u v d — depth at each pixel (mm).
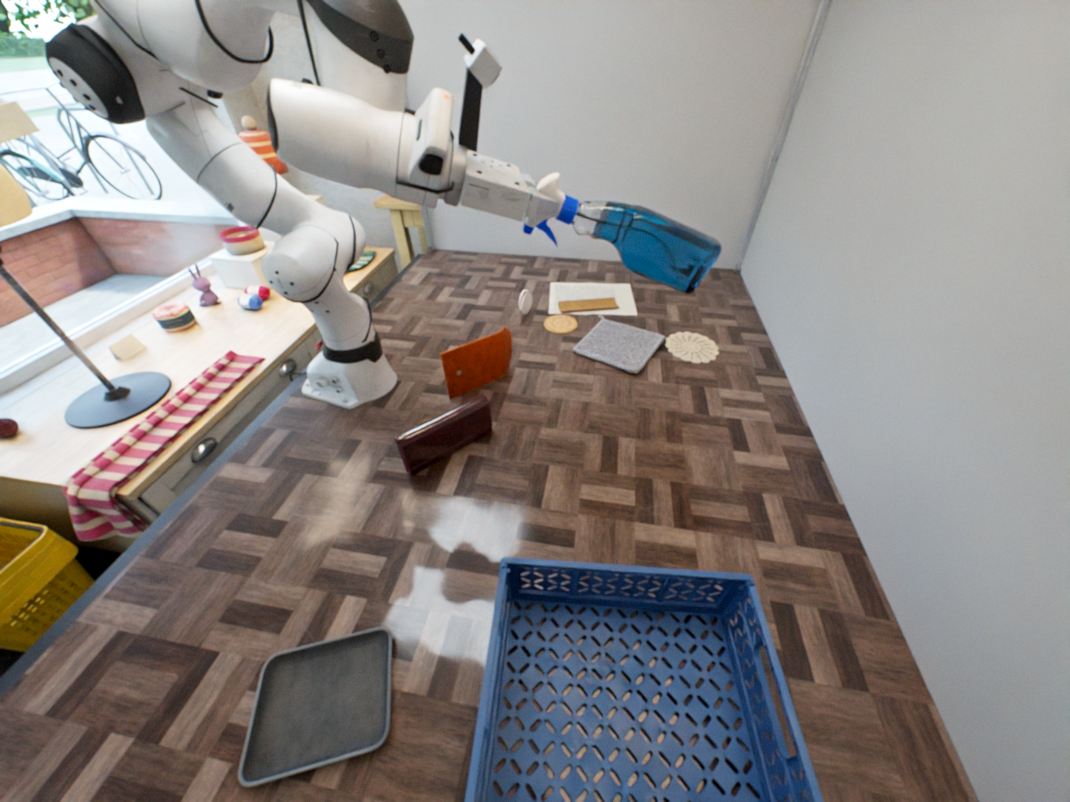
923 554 573
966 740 484
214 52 485
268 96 398
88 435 1319
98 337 1736
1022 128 500
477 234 1601
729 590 548
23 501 1307
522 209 479
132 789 472
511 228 1562
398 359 1100
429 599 631
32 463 1232
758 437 883
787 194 1162
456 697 537
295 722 515
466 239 1622
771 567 668
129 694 541
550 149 1365
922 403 604
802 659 569
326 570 666
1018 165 500
